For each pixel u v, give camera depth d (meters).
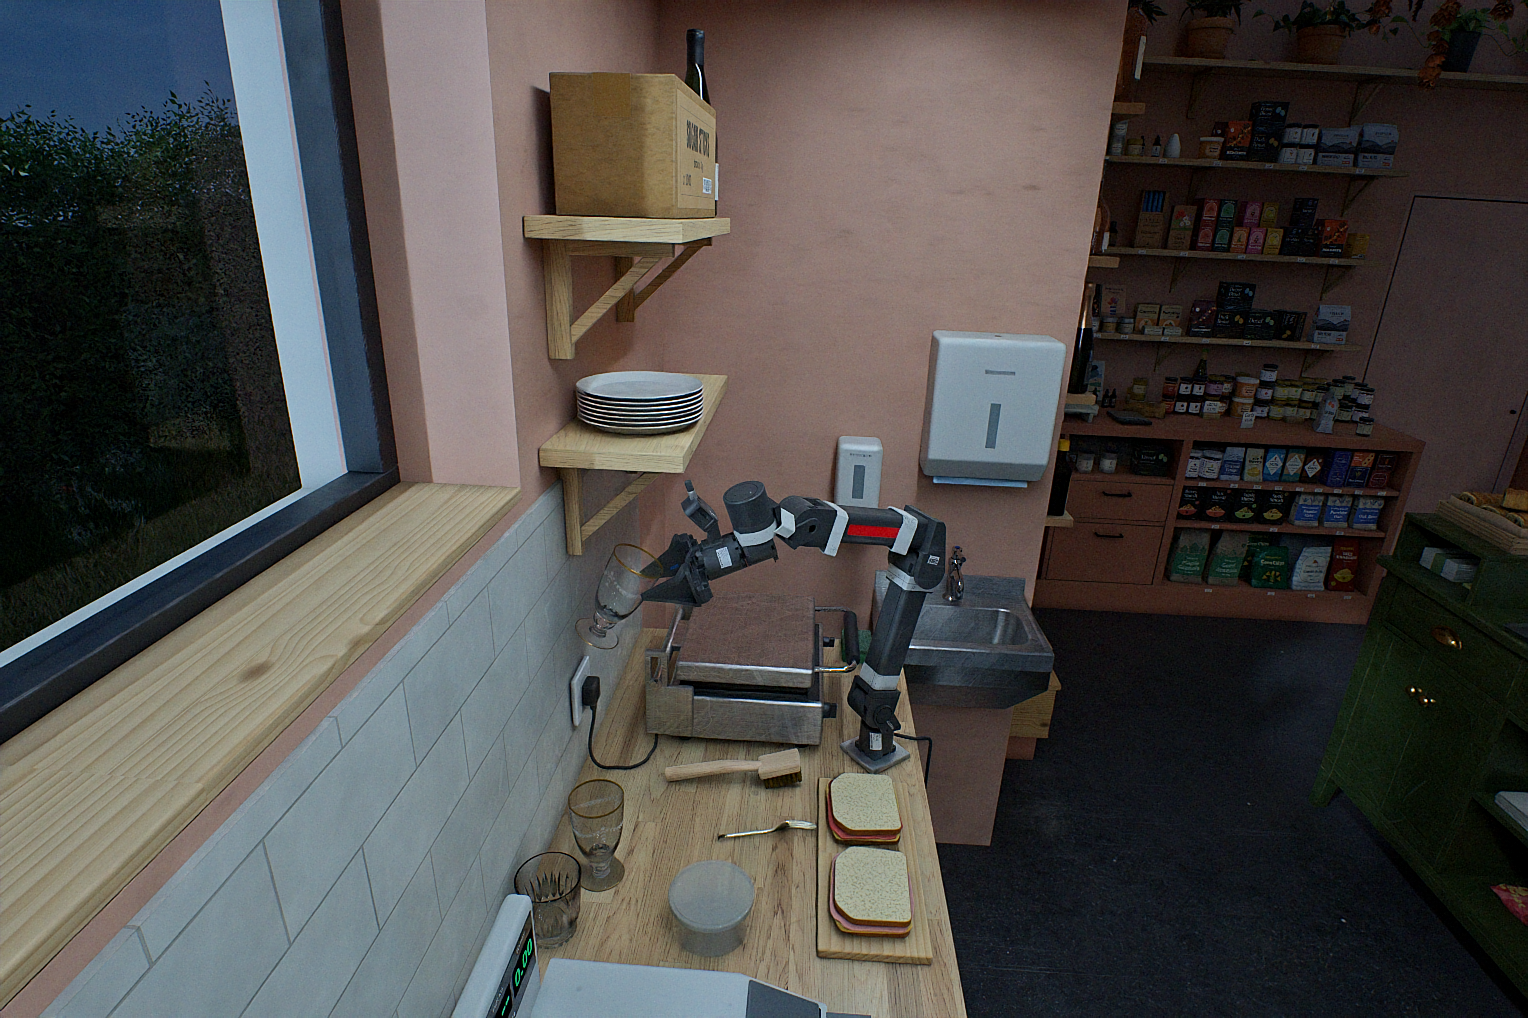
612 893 1.115
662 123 0.982
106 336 4.996
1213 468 3.687
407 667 0.728
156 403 5.612
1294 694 3.277
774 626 1.509
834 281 1.874
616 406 1.131
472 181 0.896
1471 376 4.013
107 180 5.272
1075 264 1.829
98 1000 0.404
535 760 1.110
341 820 0.629
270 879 0.543
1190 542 3.874
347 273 0.901
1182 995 1.963
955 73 1.706
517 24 0.924
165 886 0.457
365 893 0.670
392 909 0.718
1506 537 2.023
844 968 1.015
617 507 1.180
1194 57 3.442
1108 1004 1.937
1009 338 1.810
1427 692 2.174
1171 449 3.742
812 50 1.707
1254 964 2.051
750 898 1.115
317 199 0.874
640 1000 0.880
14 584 3.619
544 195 1.052
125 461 5.439
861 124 1.753
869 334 1.913
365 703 0.658
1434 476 4.207
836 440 2.010
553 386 1.135
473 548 0.886
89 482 4.972
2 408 4.468
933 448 1.868
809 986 0.989
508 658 0.986
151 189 5.629
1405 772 2.236
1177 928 2.156
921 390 1.953
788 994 0.914
